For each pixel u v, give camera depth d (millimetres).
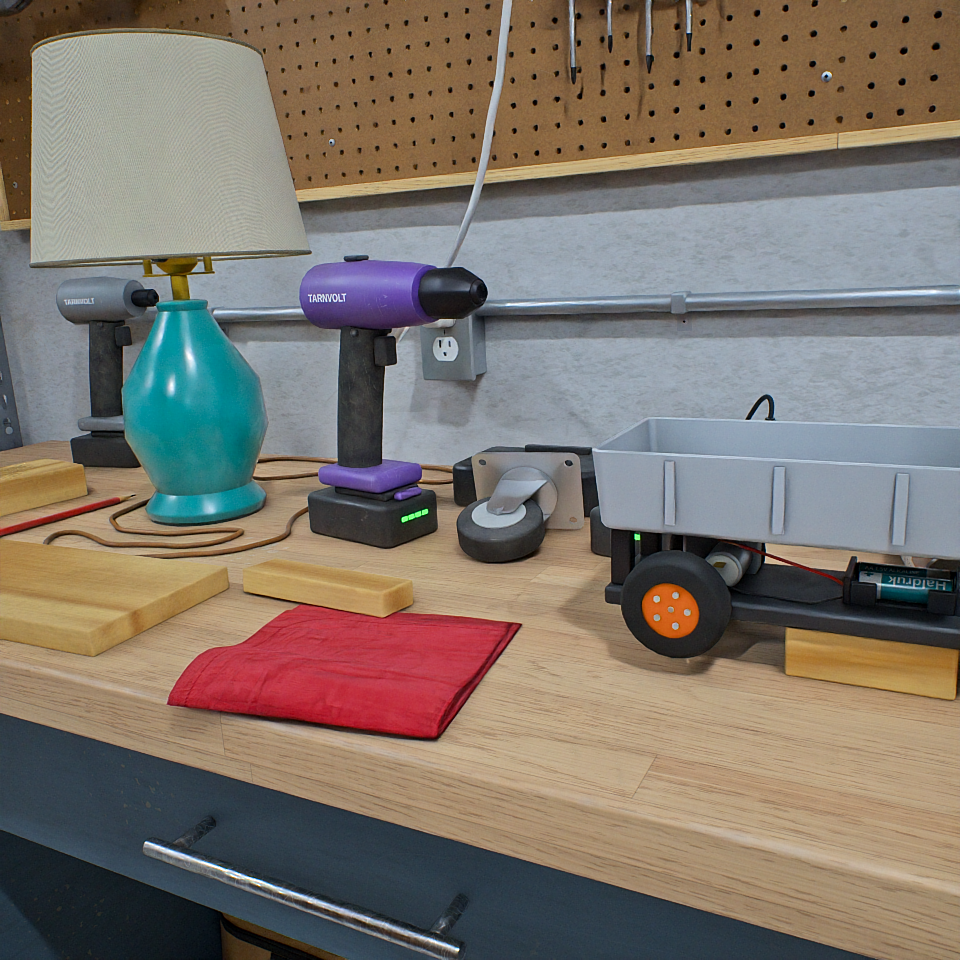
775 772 438
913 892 362
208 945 1131
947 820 395
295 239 886
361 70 1048
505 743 478
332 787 500
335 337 1184
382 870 568
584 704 515
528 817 442
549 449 965
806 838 388
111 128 782
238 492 949
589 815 425
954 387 865
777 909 391
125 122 781
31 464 1094
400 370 1149
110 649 628
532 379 1068
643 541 623
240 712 519
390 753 476
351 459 846
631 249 977
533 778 444
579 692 529
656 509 528
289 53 1087
